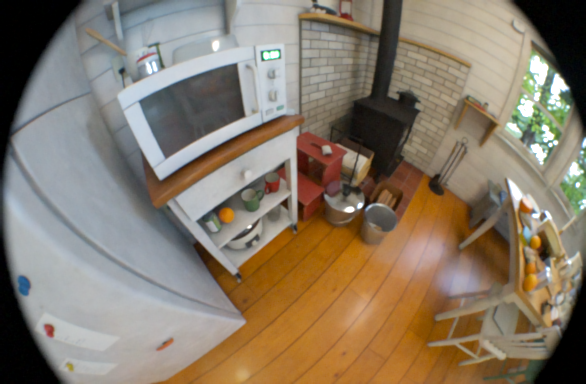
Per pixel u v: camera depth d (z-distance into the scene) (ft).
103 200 0.796
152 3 0.692
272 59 1.420
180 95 1.078
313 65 3.405
